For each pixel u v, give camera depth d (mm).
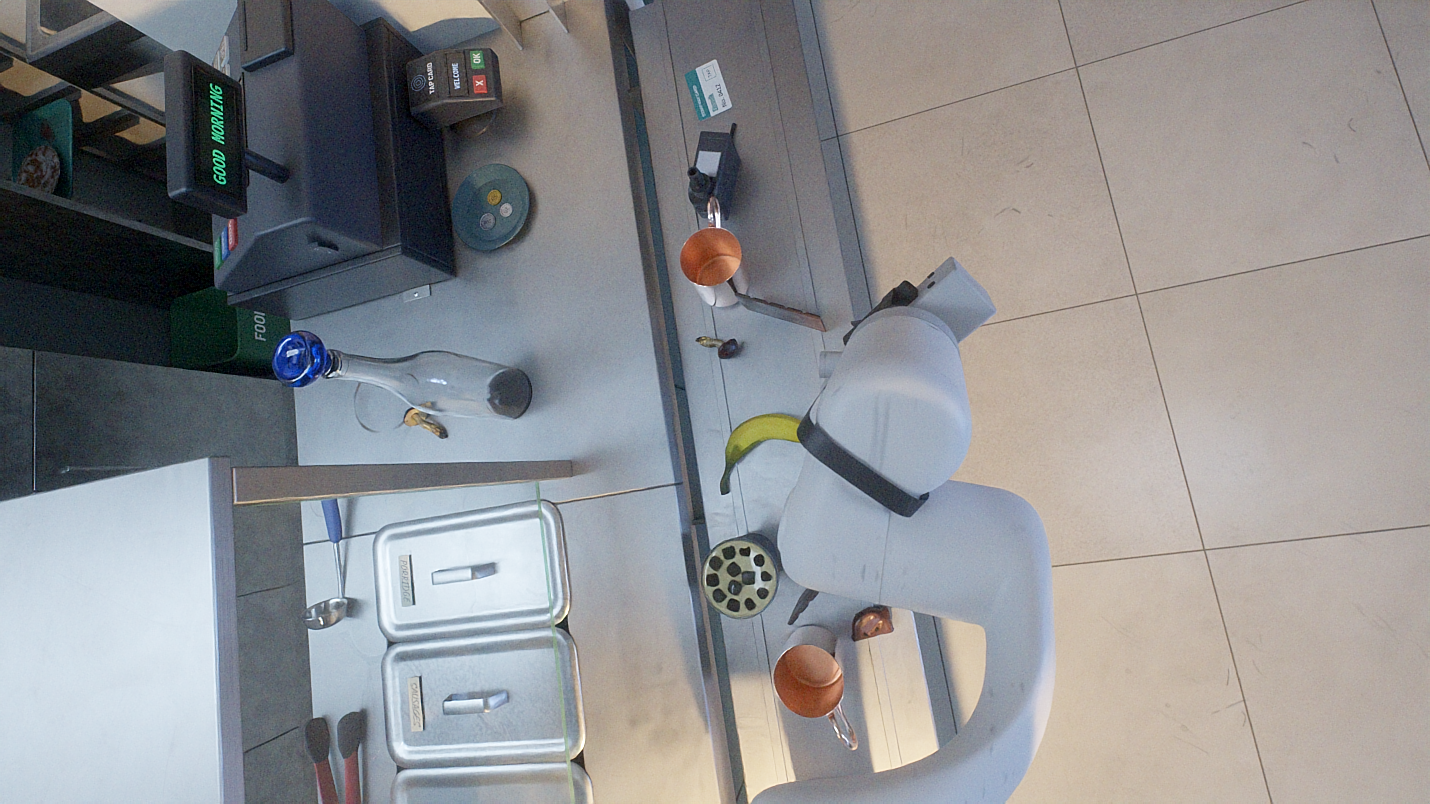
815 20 1708
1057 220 1490
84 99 1748
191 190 561
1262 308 1361
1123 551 1386
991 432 1483
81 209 1466
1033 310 1485
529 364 810
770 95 813
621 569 748
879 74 1644
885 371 251
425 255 798
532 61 857
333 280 798
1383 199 1322
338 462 878
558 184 826
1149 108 1461
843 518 283
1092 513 1409
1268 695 1290
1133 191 1452
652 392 760
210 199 577
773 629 746
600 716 737
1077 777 1366
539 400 801
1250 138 1399
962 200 1554
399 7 819
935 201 1572
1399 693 1234
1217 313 1382
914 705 696
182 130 565
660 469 747
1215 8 1444
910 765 236
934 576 273
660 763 712
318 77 710
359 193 739
